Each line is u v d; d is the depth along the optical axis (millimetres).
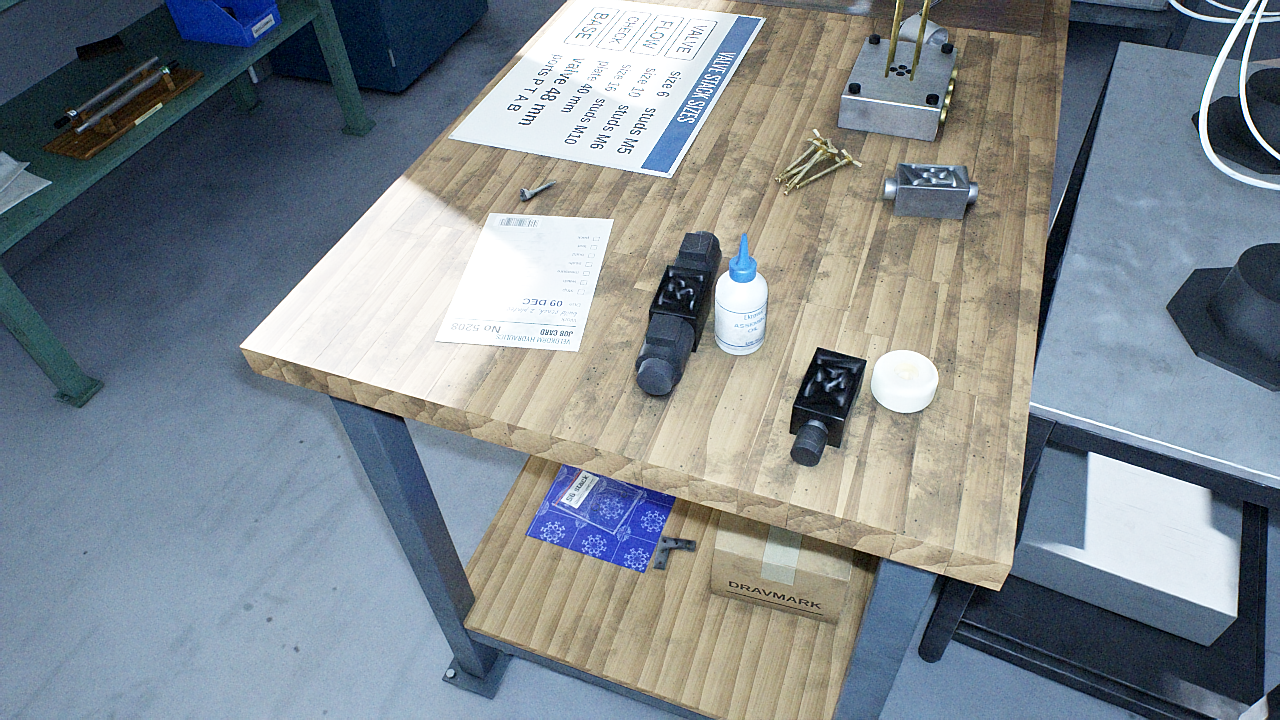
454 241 977
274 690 1515
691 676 1270
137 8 2529
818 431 723
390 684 1511
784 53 1229
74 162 1959
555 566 1408
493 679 1499
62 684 1543
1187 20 2596
